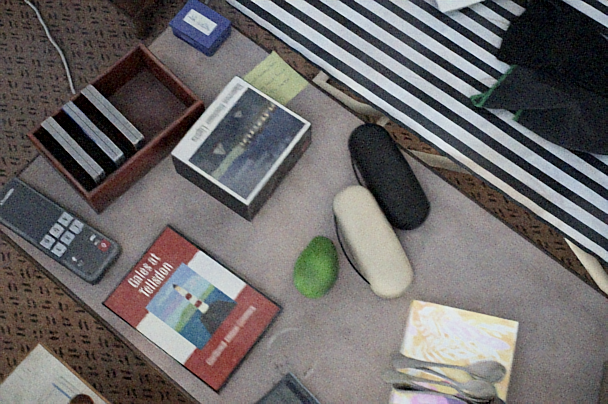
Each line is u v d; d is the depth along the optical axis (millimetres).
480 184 2053
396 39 1301
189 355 1188
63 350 1936
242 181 1220
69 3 2245
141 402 1894
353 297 1226
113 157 1223
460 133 1246
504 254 1243
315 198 1278
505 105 1246
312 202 1276
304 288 1182
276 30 1323
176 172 1296
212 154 1235
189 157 1234
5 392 1189
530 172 1224
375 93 1275
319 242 1212
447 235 1254
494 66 1283
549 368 1186
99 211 1267
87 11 2236
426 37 1301
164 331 1200
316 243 1211
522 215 2024
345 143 1307
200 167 1229
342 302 1223
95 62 2184
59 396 1185
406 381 1137
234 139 1243
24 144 2110
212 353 1188
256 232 1261
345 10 1321
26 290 1985
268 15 1322
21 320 1961
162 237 1247
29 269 2002
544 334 1203
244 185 1218
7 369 1924
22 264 2006
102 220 1272
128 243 1259
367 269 1202
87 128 1240
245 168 1227
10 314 1966
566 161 1229
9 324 1958
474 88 1270
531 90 1237
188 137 1245
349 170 1292
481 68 1282
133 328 1202
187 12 1356
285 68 1352
